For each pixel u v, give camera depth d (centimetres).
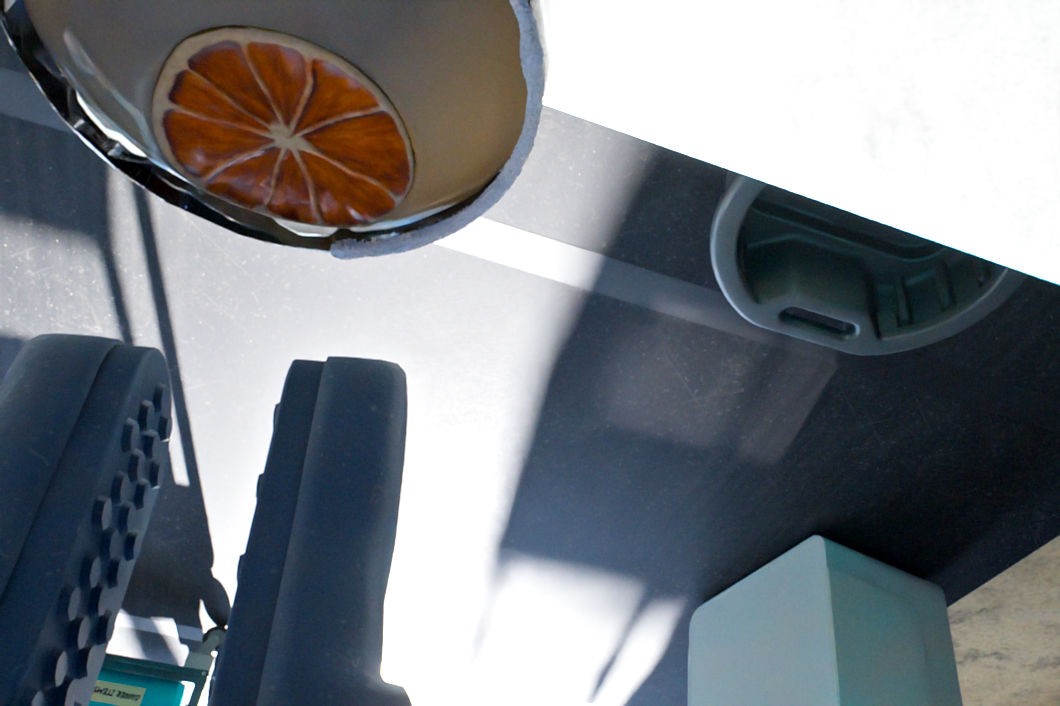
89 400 8.6
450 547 236.7
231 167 19.8
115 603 8.9
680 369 183.3
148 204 158.0
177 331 181.2
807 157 36.7
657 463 206.5
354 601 7.8
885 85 34.3
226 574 251.9
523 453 205.9
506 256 163.3
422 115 18.7
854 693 198.2
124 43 17.8
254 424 202.1
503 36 17.3
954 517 217.3
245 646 7.3
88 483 8.0
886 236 156.3
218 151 19.5
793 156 36.7
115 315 178.6
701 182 149.9
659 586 246.9
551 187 151.9
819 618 209.7
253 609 7.5
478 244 161.5
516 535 231.1
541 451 205.0
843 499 213.8
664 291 167.9
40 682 7.2
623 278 166.0
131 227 162.0
